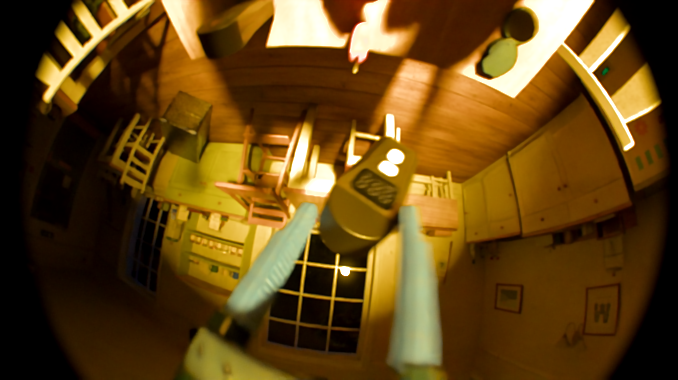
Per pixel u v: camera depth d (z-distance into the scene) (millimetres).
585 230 593
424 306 59
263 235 1933
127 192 1895
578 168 628
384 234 111
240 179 1270
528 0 84
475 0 127
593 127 462
